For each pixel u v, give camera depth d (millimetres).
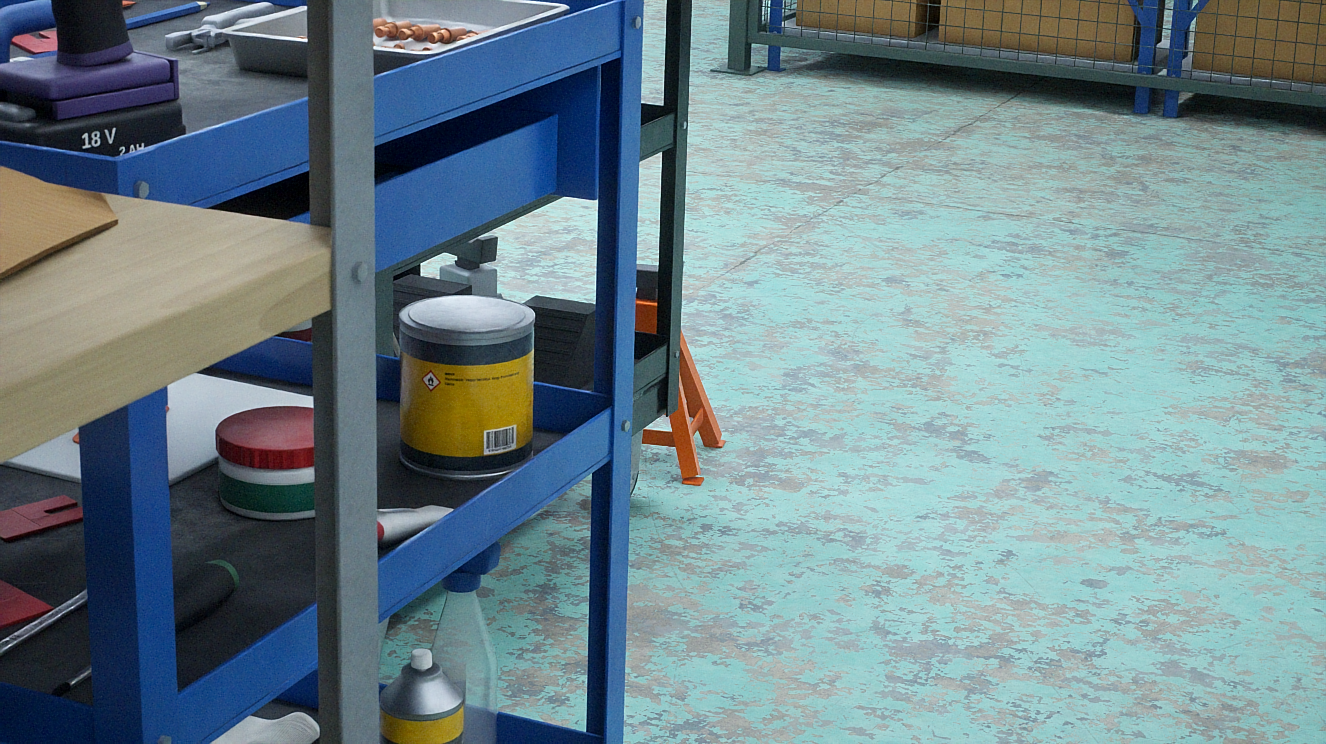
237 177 1380
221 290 1036
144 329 983
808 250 4586
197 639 1578
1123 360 3969
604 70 1892
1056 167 5350
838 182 5140
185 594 1585
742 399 3711
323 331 1166
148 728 1378
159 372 998
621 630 2025
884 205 4954
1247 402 3775
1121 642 2872
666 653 2803
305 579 1681
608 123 1904
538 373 3066
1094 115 5928
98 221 1125
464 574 1960
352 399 1146
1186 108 6054
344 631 1174
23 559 1698
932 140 5582
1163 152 5540
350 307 1130
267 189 1827
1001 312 4220
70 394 943
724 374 3829
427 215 1678
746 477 3379
